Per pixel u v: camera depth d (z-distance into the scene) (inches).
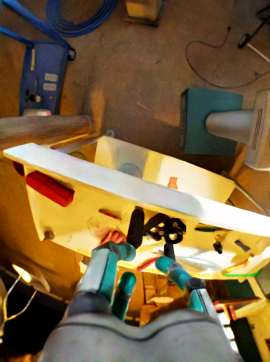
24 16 13.75
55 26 30.28
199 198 16.97
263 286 64.76
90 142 30.98
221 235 19.66
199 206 14.92
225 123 22.93
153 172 43.09
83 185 12.22
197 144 36.32
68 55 33.02
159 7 26.39
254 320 68.66
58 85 34.75
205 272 25.04
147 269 25.68
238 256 22.52
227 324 36.23
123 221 19.53
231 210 16.57
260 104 12.12
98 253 3.60
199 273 25.00
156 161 41.44
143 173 43.53
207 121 31.78
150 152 40.39
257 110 12.84
